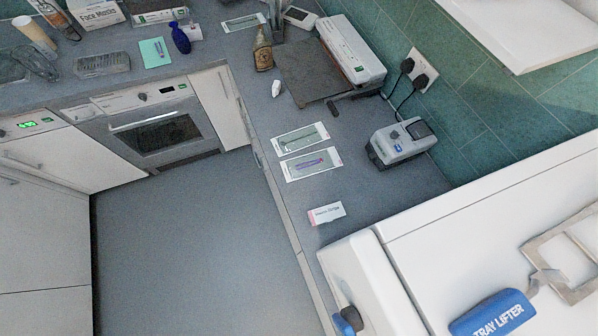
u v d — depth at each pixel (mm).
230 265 1509
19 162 1085
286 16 1138
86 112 1027
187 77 1094
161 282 1453
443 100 721
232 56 1042
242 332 1358
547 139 514
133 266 1487
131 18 1120
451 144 748
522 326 274
